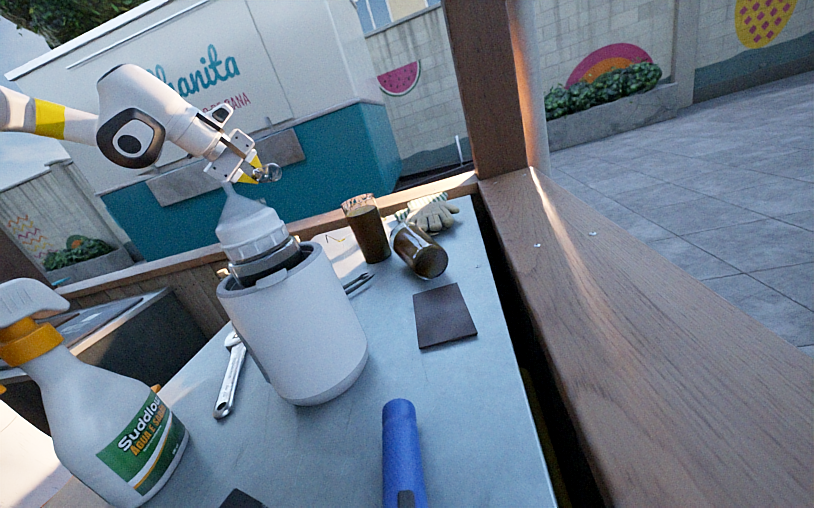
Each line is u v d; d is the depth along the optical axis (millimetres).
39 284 259
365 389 326
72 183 7397
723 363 218
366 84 3392
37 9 5897
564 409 380
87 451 250
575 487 435
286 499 246
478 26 738
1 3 5666
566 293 335
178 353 1201
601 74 4865
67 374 255
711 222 2059
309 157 3050
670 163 3189
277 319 271
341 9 3035
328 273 306
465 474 223
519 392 268
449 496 213
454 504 208
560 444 494
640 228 2256
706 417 191
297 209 3303
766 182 2297
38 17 5941
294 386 301
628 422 202
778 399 188
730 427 183
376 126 3366
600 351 257
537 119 951
